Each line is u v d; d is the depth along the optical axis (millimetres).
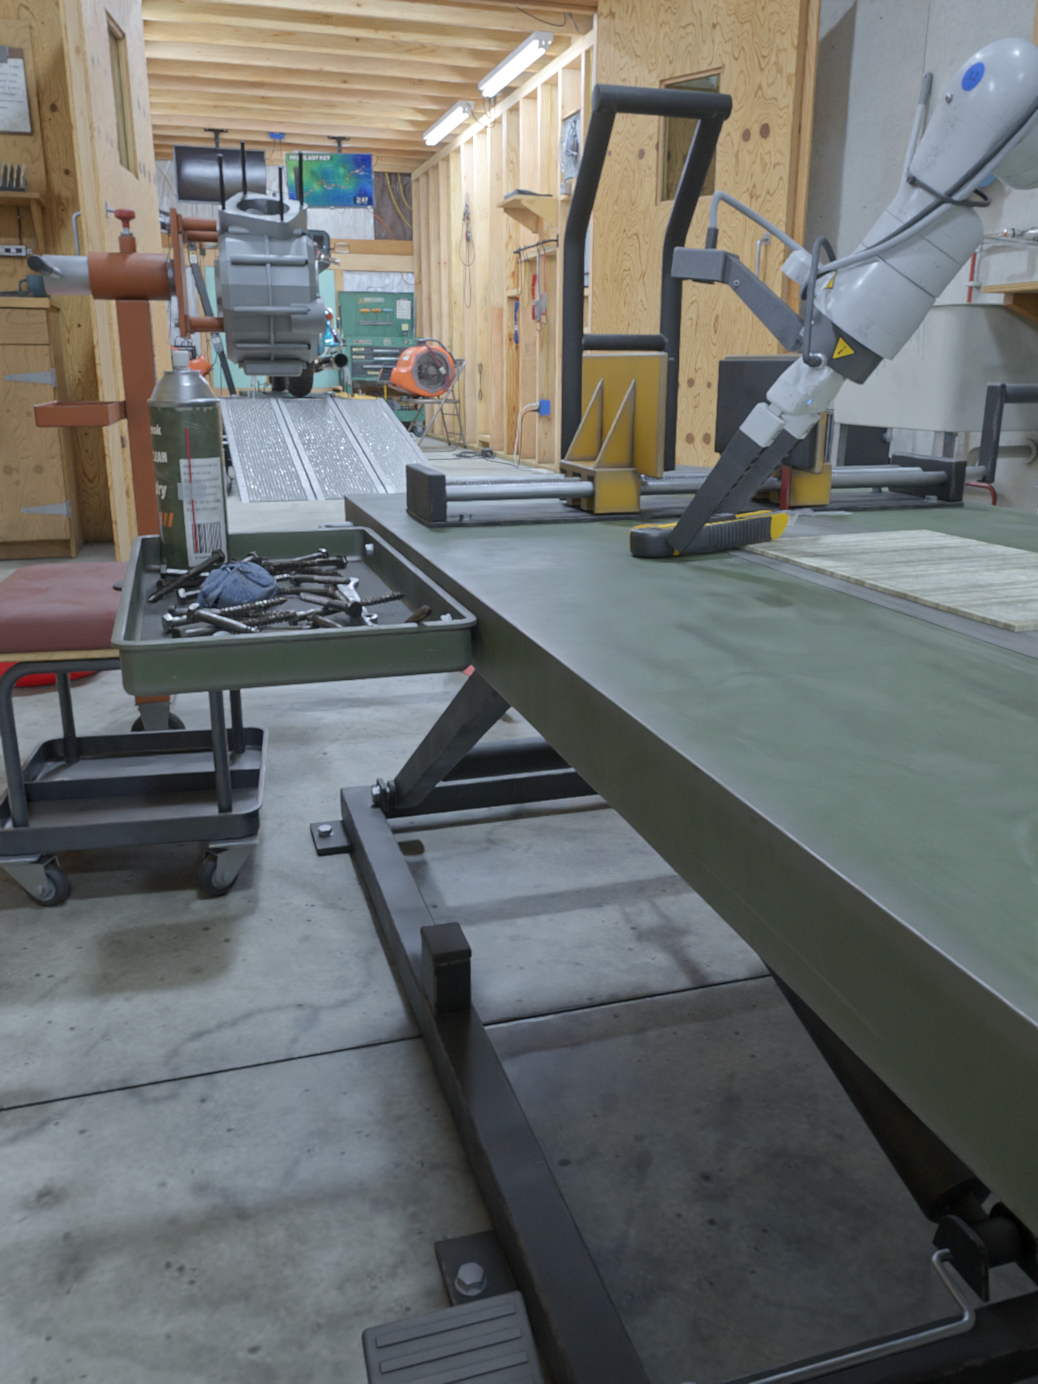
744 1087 1106
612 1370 724
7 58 3914
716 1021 1217
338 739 2126
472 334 9230
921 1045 310
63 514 4011
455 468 7651
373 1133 1038
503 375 8550
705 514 862
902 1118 889
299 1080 1115
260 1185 972
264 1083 1110
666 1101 1084
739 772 429
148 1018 1219
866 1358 739
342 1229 923
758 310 847
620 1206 949
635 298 4581
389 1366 591
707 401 4431
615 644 624
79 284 2014
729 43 4054
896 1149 882
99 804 1582
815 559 871
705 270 849
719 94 1205
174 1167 993
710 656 599
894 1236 917
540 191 7115
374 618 865
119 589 1460
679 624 673
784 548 923
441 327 10325
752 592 768
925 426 3000
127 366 2071
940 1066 302
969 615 687
